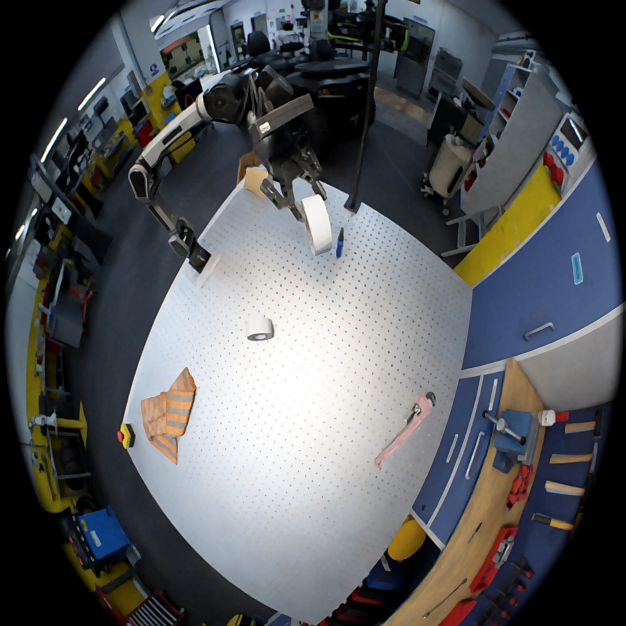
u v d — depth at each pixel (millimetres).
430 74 2533
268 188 289
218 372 539
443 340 545
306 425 498
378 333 560
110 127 1776
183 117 190
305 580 343
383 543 378
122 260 1734
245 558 366
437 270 613
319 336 562
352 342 555
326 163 1895
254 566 357
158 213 357
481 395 555
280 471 463
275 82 188
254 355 552
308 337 562
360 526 405
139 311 1497
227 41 3489
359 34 1618
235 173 1922
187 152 2231
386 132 2154
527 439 191
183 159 2213
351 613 382
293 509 430
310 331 567
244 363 546
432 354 536
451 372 516
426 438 468
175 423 472
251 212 694
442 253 1528
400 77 2620
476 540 234
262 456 475
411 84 2604
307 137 1627
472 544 234
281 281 610
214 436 489
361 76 1118
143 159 214
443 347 539
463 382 730
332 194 706
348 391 520
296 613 280
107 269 1739
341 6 1836
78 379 1224
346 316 576
